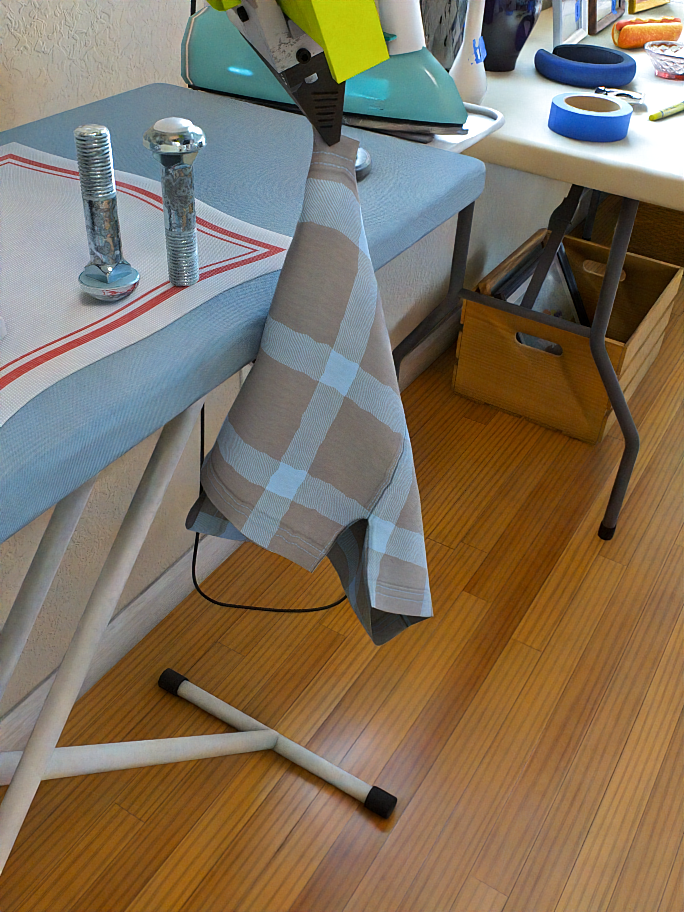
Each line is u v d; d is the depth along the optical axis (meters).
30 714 1.234
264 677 1.377
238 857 1.147
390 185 0.660
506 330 1.867
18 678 1.201
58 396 0.423
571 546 1.647
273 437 0.507
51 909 1.081
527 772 1.266
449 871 1.145
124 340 0.465
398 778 1.249
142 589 1.394
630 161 1.147
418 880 1.134
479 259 2.194
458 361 1.974
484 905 1.112
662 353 2.226
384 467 0.536
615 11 1.849
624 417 1.510
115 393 0.428
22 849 1.139
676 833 1.201
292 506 0.531
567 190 2.647
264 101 0.820
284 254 0.556
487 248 2.216
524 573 1.585
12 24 0.831
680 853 1.178
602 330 1.450
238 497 0.523
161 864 1.134
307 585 1.536
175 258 0.503
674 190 1.120
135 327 0.476
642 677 1.411
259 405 0.500
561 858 1.166
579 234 2.789
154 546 1.379
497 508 1.722
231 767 1.250
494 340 1.895
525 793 1.240
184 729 1.296
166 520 1.382
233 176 0.659
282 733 1.299
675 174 1.118
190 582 1.494
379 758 1.273
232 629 1.450
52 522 0.738
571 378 1.843
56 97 0.908
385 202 0.633
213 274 0.529
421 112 0.779
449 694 1.368
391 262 1.756
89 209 0.463
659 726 1.339
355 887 1.123
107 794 1.207
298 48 0.360
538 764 1.278
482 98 1.246
